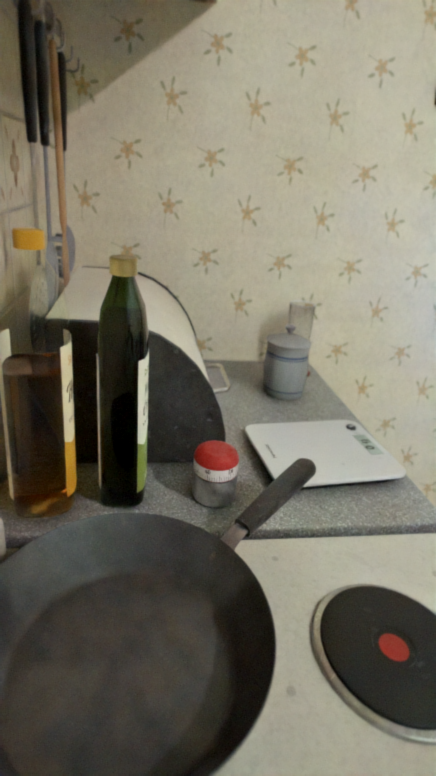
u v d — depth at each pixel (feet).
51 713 1.190
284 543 1.894
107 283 2.704
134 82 2.976
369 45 3.113
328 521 1.998
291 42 3.037
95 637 1.394
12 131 2.170
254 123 3.162
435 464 4.368
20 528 1.794
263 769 1.155
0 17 1.966
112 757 1.113
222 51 2.994
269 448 2.377
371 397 4.019
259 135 3.192
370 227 3.523
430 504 2.176
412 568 1.830
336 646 1.453
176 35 2.927
